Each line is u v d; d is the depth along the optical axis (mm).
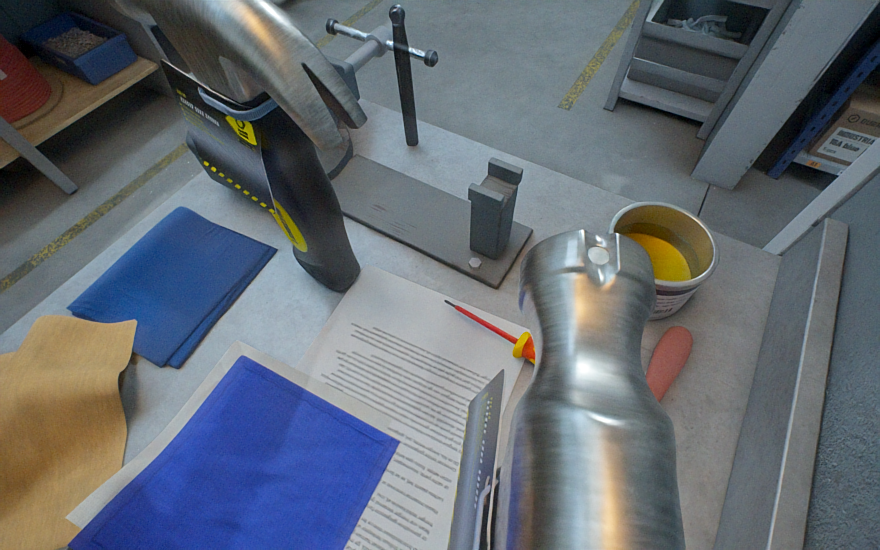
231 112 231
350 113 213
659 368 343
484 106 1927
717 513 299
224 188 484
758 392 329
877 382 249
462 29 2279
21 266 1530
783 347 325
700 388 346
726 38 1944
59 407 318
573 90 1968
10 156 1553
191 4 192
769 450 279
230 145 263
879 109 1354
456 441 330
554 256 113
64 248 1568
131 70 1819
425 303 395
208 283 409
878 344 263
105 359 359
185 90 253
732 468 312
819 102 1506
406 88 445
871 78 1439
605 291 106
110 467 327
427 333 379
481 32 2257
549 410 88
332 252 357
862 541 210
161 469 320
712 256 346
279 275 418
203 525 303
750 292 392
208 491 315
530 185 471
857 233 345
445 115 1902
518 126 1847
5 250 1572
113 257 437
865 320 285
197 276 414
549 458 83
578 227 438
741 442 318
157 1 205
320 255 352
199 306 396
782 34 1186
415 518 303
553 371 99
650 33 1586
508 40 2208
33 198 1710
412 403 346
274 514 305
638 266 109
